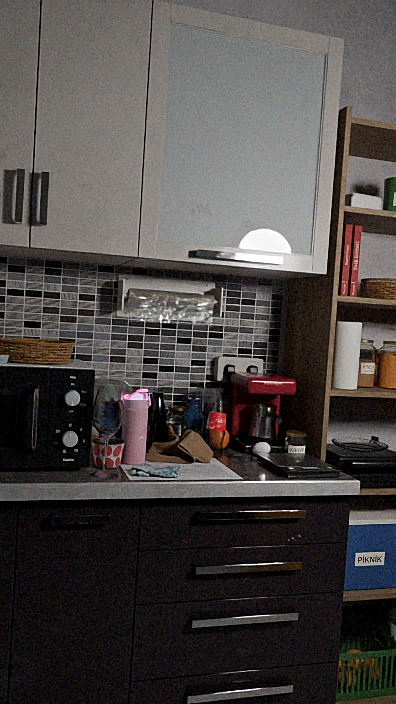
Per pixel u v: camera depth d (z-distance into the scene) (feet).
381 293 7.258
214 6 7.155
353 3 7.620
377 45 7.744
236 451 6.782
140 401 5.794
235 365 7.356
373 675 7.384
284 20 7.394
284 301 7.625
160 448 6.262
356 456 6.870
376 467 6.724
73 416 5.380
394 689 7.222
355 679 7.239
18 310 6.779
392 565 7.129
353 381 6.890
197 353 7.365
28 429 5.284
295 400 7.289
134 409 5.790
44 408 5.309
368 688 7.128
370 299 6.712
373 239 7.903
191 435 6.190
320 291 6.828
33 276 6.799
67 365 5.624
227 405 7.510
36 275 6.807
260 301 7.540
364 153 7.592
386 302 6.768
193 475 5.591
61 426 5.358
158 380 7.256
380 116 7.818
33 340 6.097
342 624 8.138
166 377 7.280
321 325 6.769
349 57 7.652
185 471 5.720
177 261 6.185
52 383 5.314
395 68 7.832
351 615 7.978
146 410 5.853
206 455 6.206
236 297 7.453
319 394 6.738
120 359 7.119
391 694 7.217
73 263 6.907
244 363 7.386
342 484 5.736
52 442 5.346
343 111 6.539
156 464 5.922
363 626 8.038
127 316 7.089
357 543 6.986
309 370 6.987
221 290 7.058
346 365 6.860
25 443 5.285
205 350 7.389
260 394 6.727
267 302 7.565
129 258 6.124
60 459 5.374
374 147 7.323
